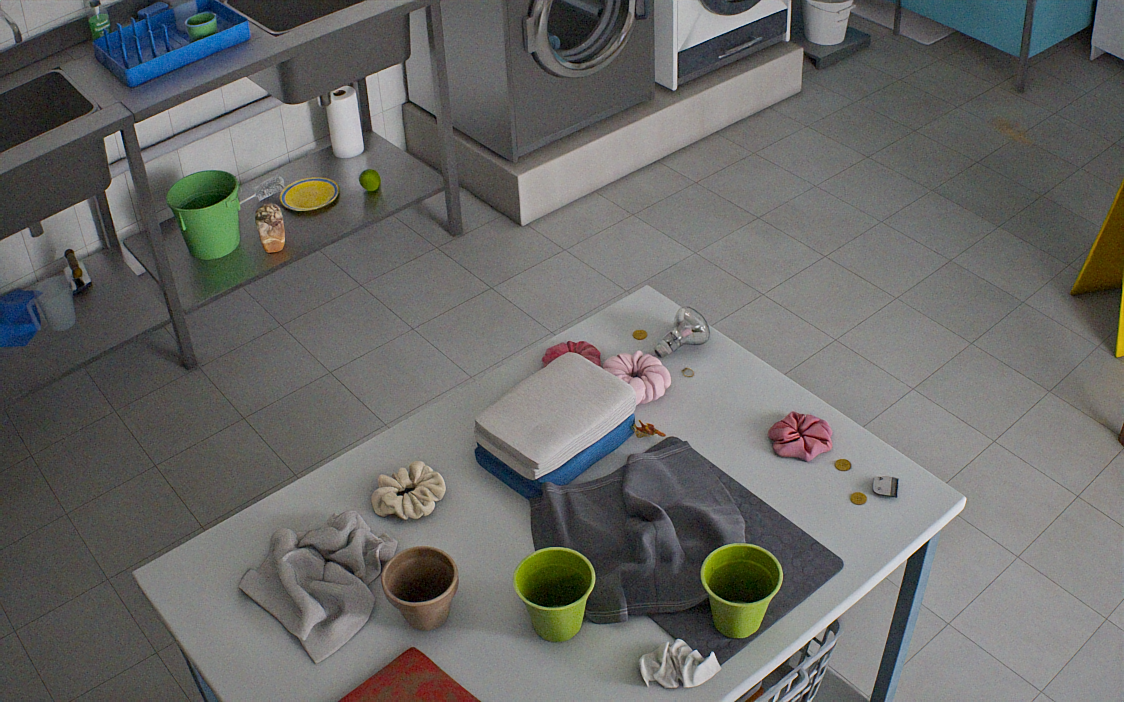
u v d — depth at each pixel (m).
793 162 4.421
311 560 1.881
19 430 3.477
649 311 2.403
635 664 1.764
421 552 1.833
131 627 2.896
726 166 4.415
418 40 4.208
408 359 3.661
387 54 3.692
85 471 3.335
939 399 3.415
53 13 3.399
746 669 1.744
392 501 1.991
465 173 4.317
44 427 3.485
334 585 1.848
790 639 1.781
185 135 3.887
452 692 1.721
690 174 4.381
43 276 3.810
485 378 2.272
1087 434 3.263
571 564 1.805
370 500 2.045
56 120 3.437
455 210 4.087
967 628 2.785
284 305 3.894
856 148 4.486
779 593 1.846
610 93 4.210
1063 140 4.509
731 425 2.146
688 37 4.329
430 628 1.820
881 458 2.062
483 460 2.085
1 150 3.354
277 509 2.035
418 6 3.543
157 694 2.735
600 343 2.335
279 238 3.754
